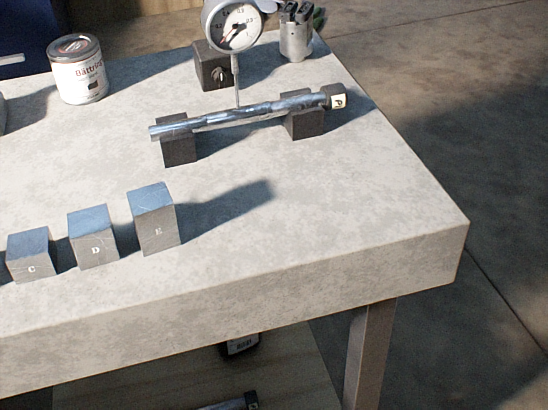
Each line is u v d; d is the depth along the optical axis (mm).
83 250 524
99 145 697
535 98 2118
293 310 566
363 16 2783
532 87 2176
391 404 1253
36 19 2328
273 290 539
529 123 2002
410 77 2307
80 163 672
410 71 2343
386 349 737
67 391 1123
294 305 561
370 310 674
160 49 2689
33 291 524
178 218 584
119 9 2951
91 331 513
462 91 2195
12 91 821
